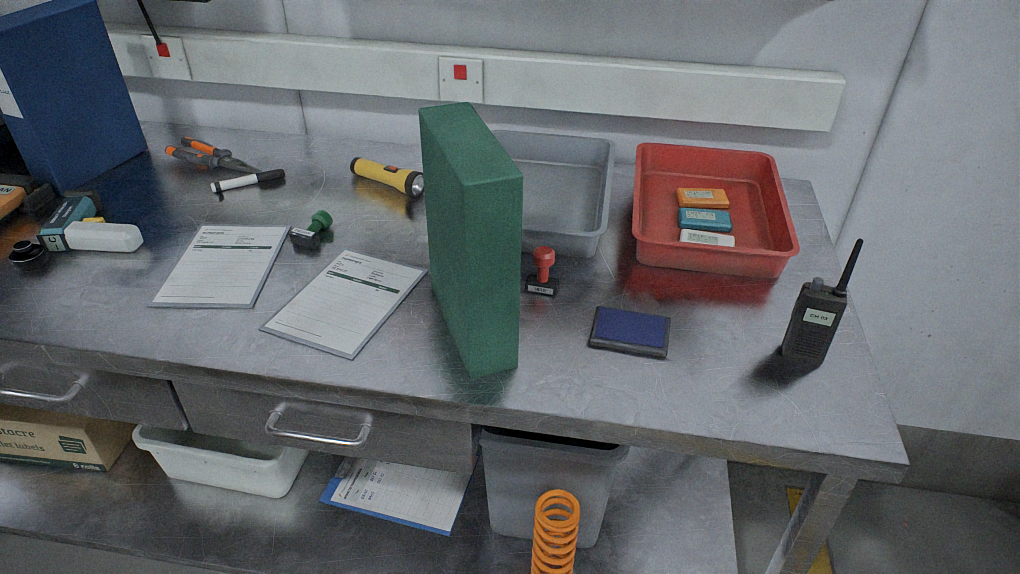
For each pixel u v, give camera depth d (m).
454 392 0.901
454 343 0.975
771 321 1.019
